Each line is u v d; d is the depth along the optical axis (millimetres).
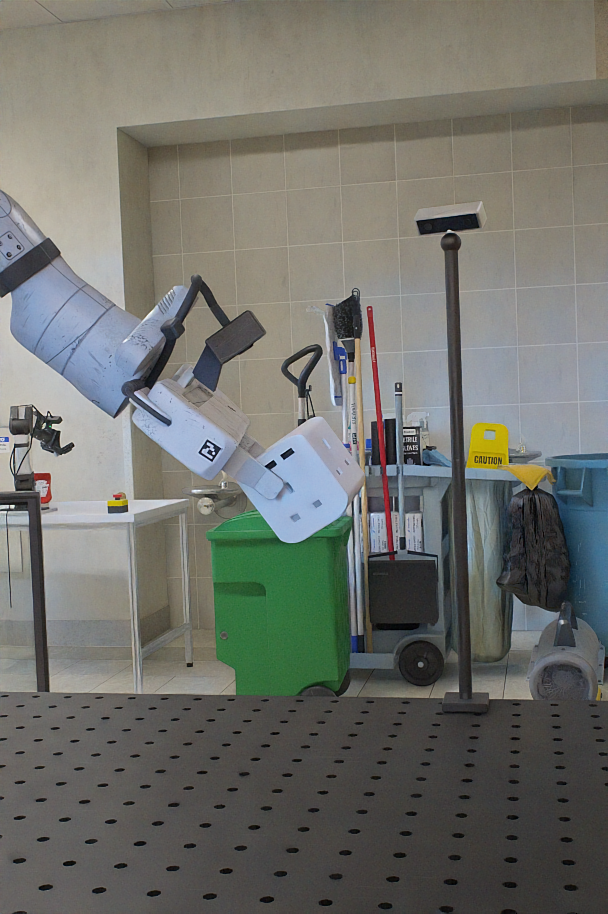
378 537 4859
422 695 4627
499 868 962
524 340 5768
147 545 5976
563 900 896
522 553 4614
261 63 5525
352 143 5908
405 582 4687
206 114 5600
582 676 3911
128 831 1082
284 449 825
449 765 1242
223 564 4240
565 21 5201
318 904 906
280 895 926
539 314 5745
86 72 5726
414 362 5898
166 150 6133
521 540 4617
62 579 5904
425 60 5351
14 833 1088
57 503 5354
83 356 823
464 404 5852
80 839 1066
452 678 4893
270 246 6034
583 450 5733
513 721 1403
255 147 6023
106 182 5734
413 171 5846
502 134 5737
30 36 5782
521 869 959
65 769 1281
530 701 1493
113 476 5811
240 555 4228
